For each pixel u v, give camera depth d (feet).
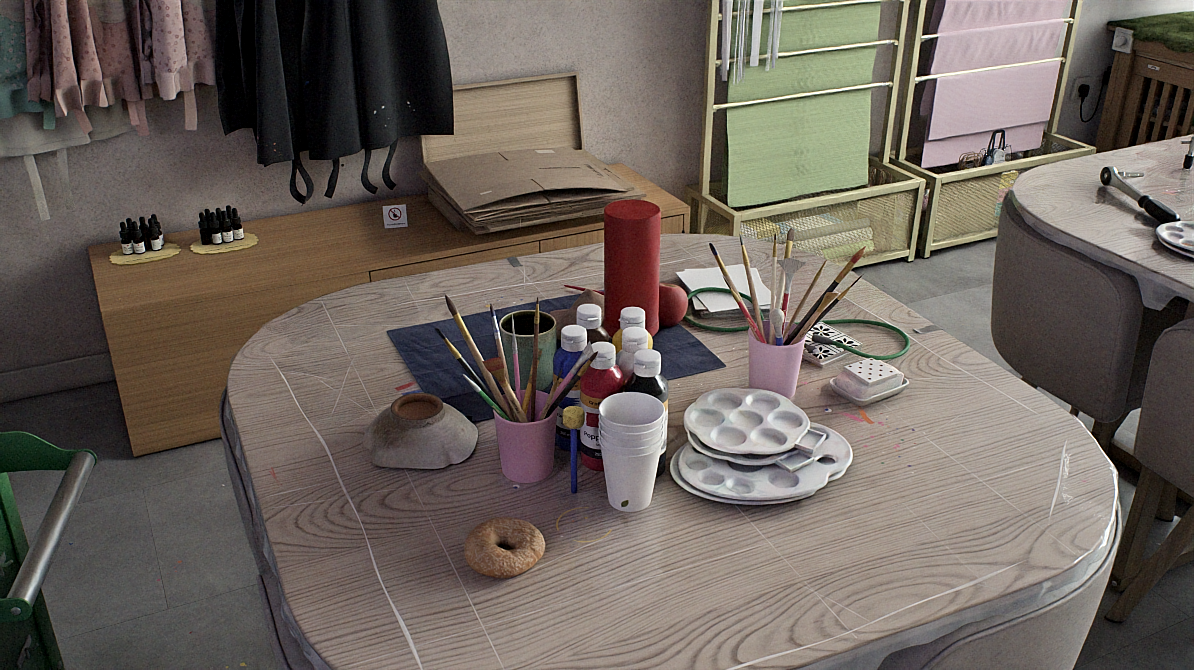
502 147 10.667
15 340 9.522
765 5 10.994
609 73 10.997
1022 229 7.172
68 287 9.533
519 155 10.345
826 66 11.658
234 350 8.896
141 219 9.212
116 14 8.490
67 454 4.646
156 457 8.923
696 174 11.987
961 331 10.969
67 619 7.242
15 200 9.052
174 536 8.019
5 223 9.092
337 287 9.066
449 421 4.610
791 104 11.652
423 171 10.179
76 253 9.444
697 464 4.476
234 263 9.103
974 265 12.409
